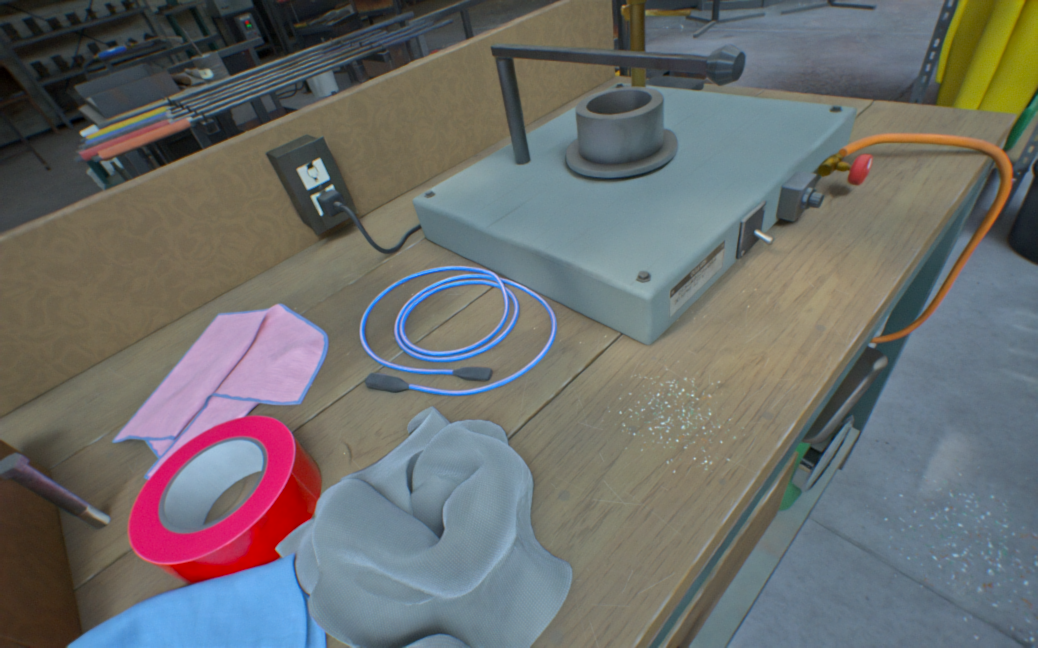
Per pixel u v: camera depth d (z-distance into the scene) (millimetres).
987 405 1287
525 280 564
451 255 657
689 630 417
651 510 357
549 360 485
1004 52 1482
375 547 286
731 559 422
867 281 486
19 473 374
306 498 396
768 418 395
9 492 410
